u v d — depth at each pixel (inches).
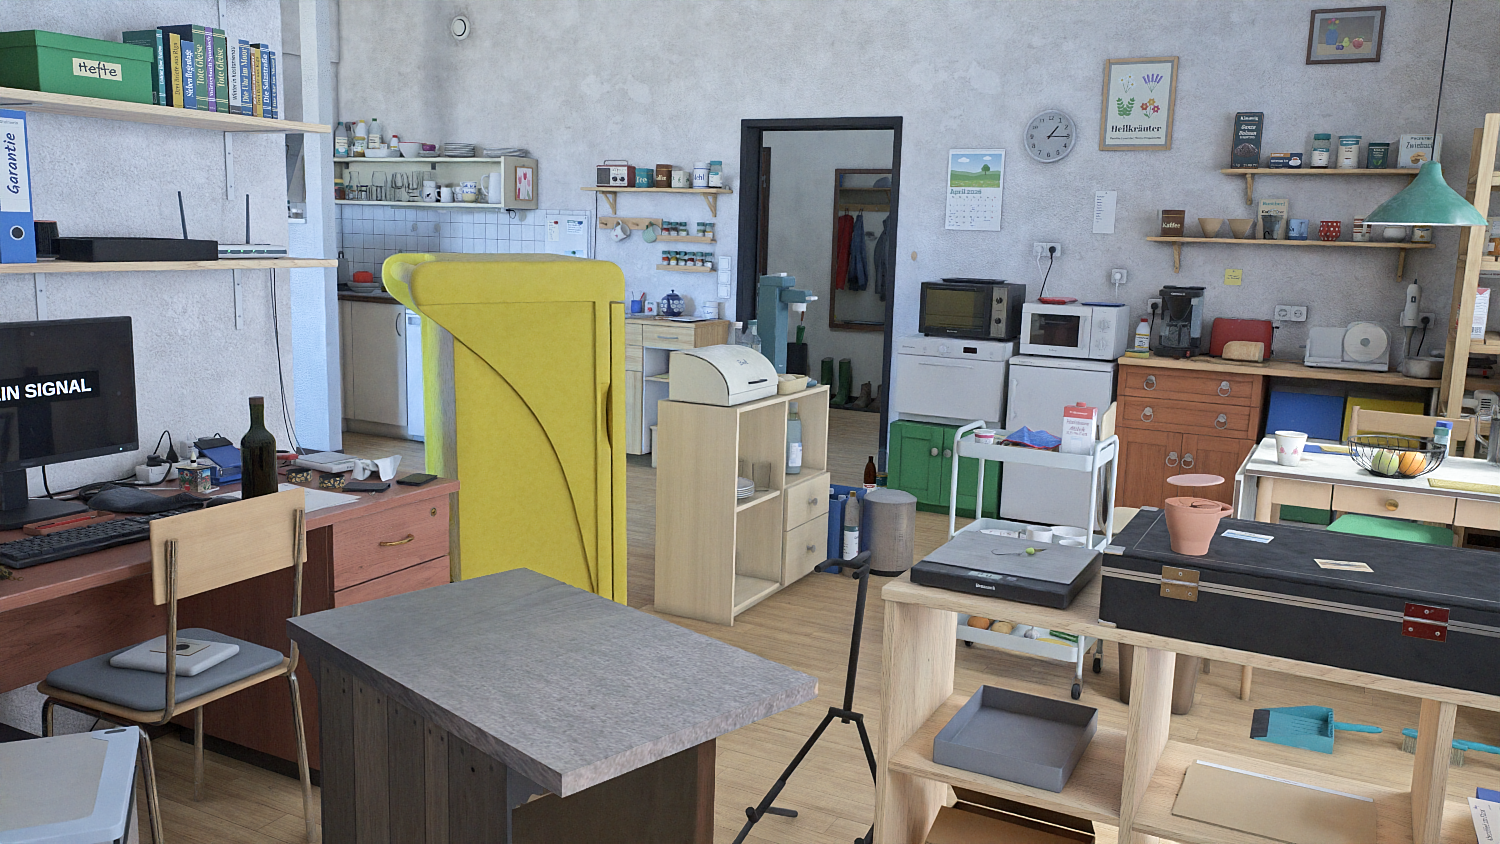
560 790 53.39
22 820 53.59
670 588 173.25
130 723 94.11
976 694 100.51
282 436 139.89
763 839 110.86
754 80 267.58
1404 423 169.59
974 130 245.80
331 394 272.37
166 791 116.92
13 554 91.11
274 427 138.73
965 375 231.97
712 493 167.73
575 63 289.28
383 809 65.78
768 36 264.57
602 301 155.14
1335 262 218.04
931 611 97.43
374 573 117.22
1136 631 81.10
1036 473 227.95
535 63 294.76
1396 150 211.26
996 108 243.10
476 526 154.80
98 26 115.37
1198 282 229.43
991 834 94.69
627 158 285.95
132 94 107.50
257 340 135.36
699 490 168.68
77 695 97.47
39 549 92.50
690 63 274.58
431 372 174.42
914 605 93.36
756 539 183.20
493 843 57.90
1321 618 75.34
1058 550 95.29
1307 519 208.77
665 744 57.60
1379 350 209.33
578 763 54.27
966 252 249.99
